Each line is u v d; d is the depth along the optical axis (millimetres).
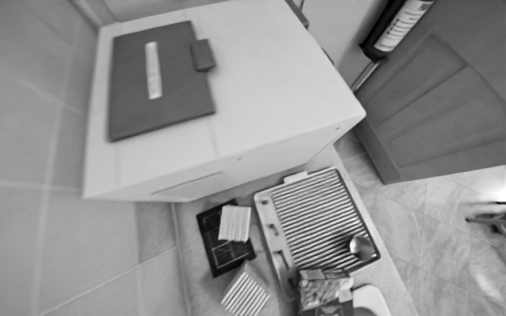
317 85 233
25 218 154
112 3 419
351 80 1217
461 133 766
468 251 1161
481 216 1255
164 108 204
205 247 420
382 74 1099
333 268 395
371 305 369
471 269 1115
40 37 218
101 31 281
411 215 1263
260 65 247
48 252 165
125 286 241
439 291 1070
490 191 1332
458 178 1376
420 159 1010
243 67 246
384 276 398
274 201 463
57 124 216
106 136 189
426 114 904
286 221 444
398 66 986
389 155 1226
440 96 810
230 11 302
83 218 214
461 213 1266
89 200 230
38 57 210
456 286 1078
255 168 319
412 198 1312
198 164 193
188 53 242
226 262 408
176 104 206
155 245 340
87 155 191
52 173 192
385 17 684
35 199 168
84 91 276
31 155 175
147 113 201
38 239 160
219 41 268
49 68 222
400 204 1295
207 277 398
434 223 1239
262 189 480
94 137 200
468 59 665
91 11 326
